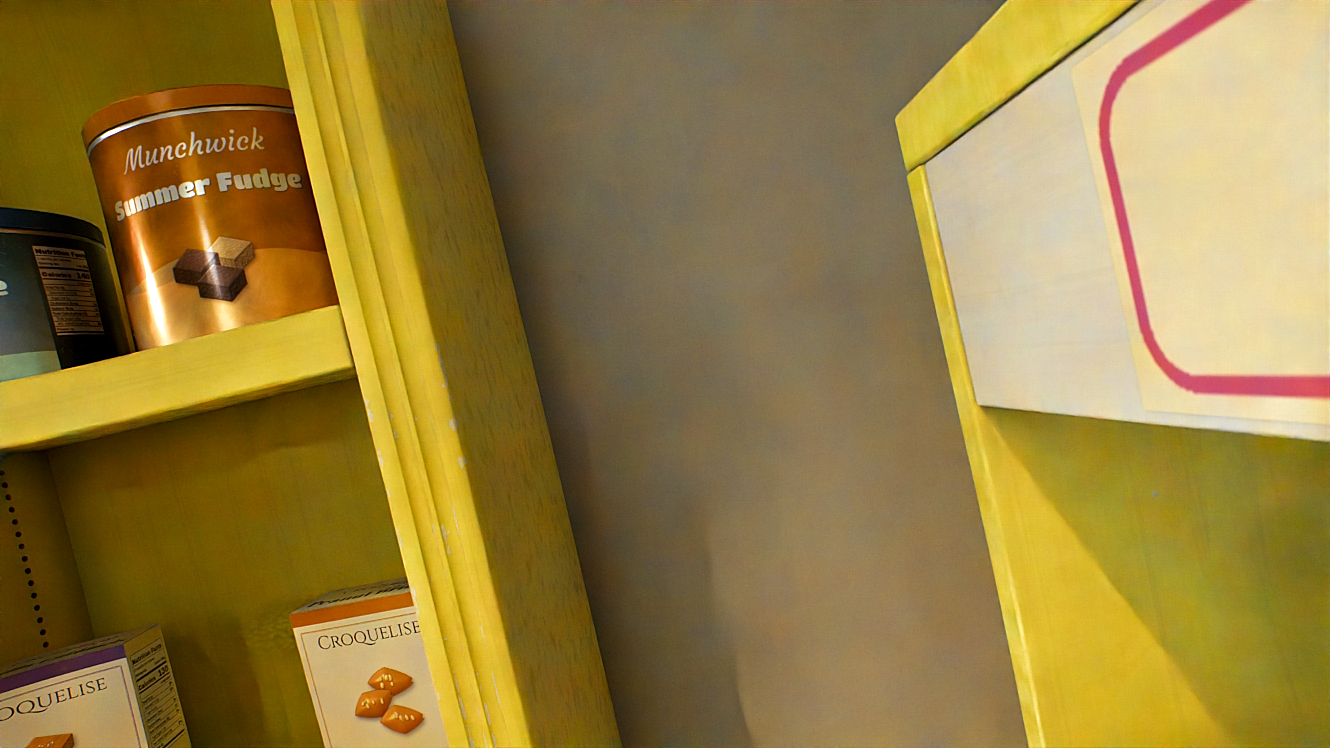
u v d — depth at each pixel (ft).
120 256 1.826
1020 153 0.915
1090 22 0.721
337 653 2.011
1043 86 0.834
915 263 2.816
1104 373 0.847
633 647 2.835
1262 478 1.223
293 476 2.668
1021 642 1.229
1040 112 0.852
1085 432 1.217
